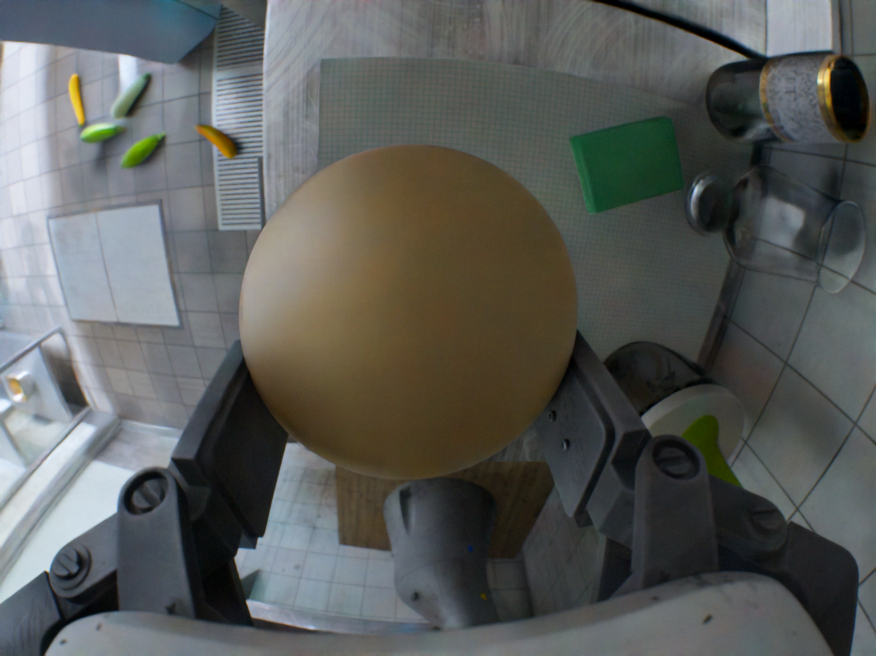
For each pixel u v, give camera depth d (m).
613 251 0.329
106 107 0.873
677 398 0.255
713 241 0.319
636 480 0.057
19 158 0.895
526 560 1.042
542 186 0.304
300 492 1.277
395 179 0.076
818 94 0.131
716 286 0.341
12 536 0.729
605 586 0.056
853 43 0.130
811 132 0.156
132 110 0.892
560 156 0.292
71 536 0.903
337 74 0.262
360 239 0.072
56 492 1.010
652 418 0.260
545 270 0.073
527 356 0.070
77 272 1.141
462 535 0.610
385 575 1.013
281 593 0.909
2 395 1.374
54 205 1.009
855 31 0.122
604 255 0.331
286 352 0.072
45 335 1.157
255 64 0.871
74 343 1.296
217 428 0.061
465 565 0.562
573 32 0.243
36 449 1.141
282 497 1.244
